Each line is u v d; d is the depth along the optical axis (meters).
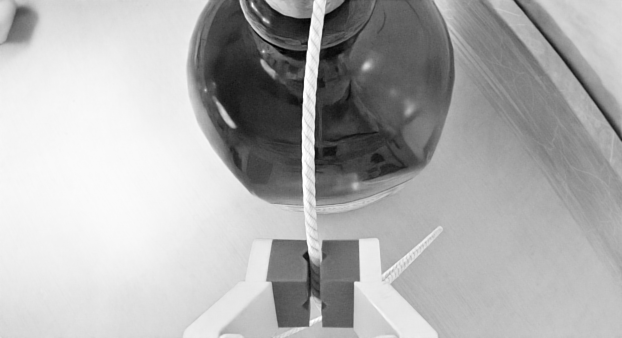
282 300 0.123
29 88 0.353
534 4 0.246
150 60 0.347
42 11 0.362
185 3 0.351
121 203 0.334
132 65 0.348
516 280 0.307
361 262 0.123
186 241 0.327
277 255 0.127
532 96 0.263
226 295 0.115
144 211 0.332
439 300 0.310
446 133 0.324
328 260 0.124
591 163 0.244
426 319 0.309
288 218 0.324
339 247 0.128
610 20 0.196
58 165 0.342
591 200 0.268
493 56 0.275
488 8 0.244
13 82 0.356
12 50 0.360
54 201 0.339
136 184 0.335
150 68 0.346
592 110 0.230
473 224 0.315
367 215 0.321
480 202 0.316
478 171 0.319
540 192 0.314
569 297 0.302
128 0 0.356
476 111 0.324
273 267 0.123
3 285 0.333
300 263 0.124
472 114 0.324
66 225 0.336
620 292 0.296
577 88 0.232
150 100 0.343
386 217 0.320
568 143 0.256
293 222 0.324
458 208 0.317
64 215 0.337
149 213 0.332
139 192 0.334
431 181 0.321
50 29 0.359
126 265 0.328
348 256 0.125
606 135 0.227
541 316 0.302
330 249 0.128
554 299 0.303
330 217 0.322
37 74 0.354
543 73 0.236
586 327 0.298
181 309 0.321
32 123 0.349
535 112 0.271
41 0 0.364
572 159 0.262
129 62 0.348
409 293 0.312
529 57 0.239
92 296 0.327
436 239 0.315
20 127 0.349
